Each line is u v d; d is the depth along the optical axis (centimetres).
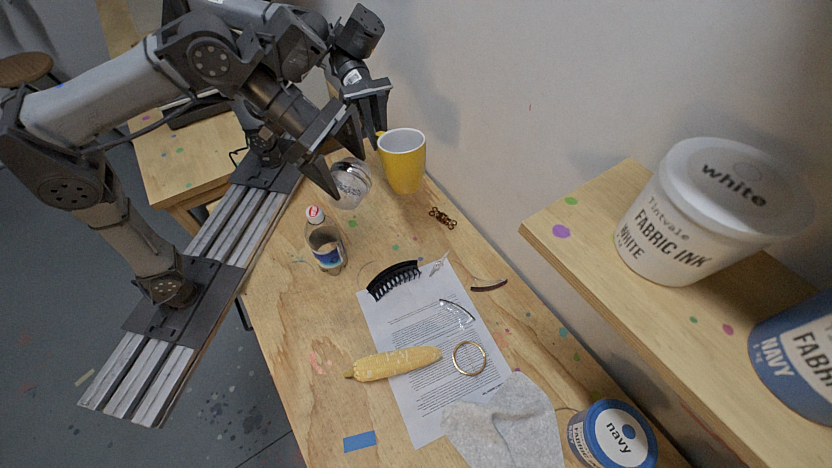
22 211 206.5
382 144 64.5
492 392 67.9
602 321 66.7
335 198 55.2
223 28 39.6
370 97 63.5
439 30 68.8
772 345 29.3
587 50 44.9
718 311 34.1
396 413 66.0
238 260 81.3
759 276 36.2
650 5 36.8
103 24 169.6
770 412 29.0
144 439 140.0
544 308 77.8
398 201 95.5
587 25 43.4
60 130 38.4
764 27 30.3
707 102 36.4
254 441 139.5
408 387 68.4
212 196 117.4
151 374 66.9
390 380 69.2
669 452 62.3
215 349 160.2
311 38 42.4
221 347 160.7
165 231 197.9
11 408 146.6
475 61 63.9
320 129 47.7
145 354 68.4
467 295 79.5
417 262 81.9
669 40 36.7
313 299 79.2
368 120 64.6
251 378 153.0
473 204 89.0
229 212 89.3
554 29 47.5
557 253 37.9
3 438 140.4
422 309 77.6
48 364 156.7
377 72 102.3
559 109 52.8
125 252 55.3
